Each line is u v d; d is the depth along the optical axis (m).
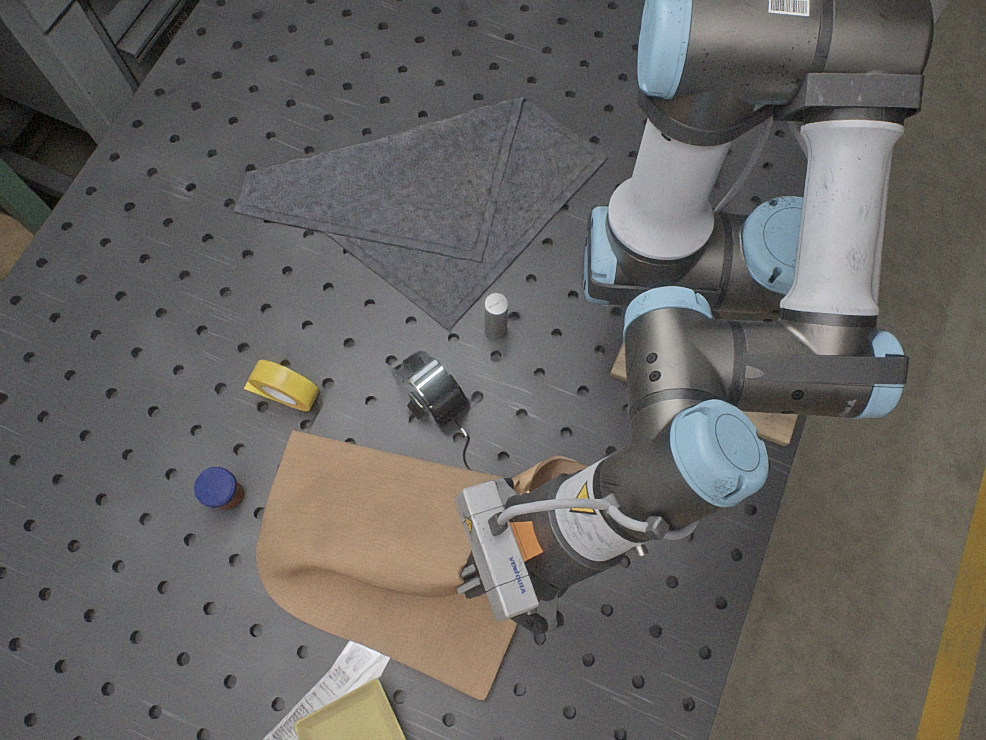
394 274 0.899
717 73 0.493
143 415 0.843
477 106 0.980
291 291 0.893
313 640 0.773
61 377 0.854
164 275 0.896
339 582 0.787
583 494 0.528
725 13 0.478
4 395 0.854
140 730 0.743
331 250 0.911
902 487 1.571
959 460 1.591
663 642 0.780
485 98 0.984
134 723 0.745
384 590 0.782
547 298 0.898
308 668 0.764
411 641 0.763
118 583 0.786
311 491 0.791
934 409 1.625
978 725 1.431
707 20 0.478
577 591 0.794
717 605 0.804
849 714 1.432
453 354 0.873
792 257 0.675
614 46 1.015
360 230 0.912
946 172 1.812
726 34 0.480
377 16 1.022
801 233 0.536
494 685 0.763
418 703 0.757
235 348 0.869
